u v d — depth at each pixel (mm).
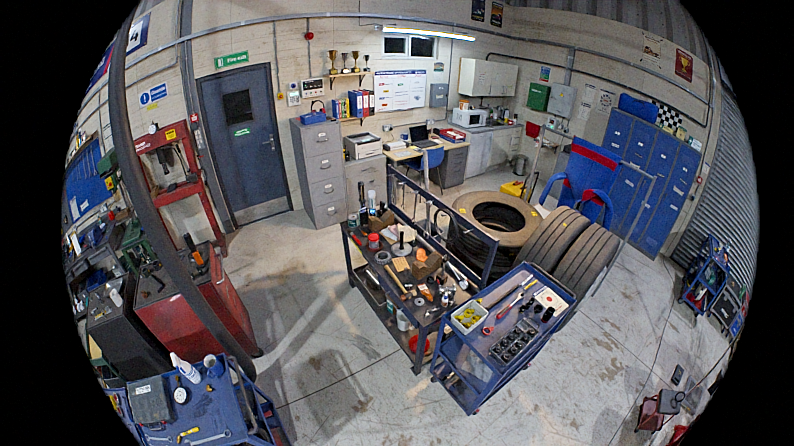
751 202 1224
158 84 1766
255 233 3224
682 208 2666
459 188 4378
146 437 463
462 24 3496
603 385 1691
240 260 2805
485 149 4511
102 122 1363
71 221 1243
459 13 3409
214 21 1812
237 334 1588
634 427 1254
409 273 1801
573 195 2394
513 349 1218
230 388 952
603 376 1763
